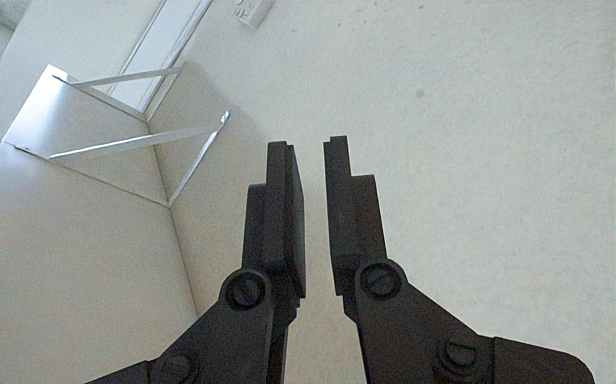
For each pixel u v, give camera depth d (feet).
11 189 2.144
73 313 1.672
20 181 2.257
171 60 5.158
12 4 17.480
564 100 1.171
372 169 1.647
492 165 1.255
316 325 1.519
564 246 1.015
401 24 1.912
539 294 1.011
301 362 1.498
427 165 1.445
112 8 7.832
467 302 1.136
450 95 1.502
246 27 3.619
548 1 1.354
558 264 1.008
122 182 3.040
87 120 3.737
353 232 0.313
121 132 4.023
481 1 1.585
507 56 1.384
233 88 3.220
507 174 1.206
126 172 3.246
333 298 1.512
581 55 1.190
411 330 0.274
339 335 1.420
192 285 2.366
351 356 1.347
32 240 1.902
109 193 2.765
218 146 2.951
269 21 3.248
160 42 8.357
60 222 2.153
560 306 0.968
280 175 0.353
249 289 0.306
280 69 2.710
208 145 3.070
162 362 0.290
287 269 0.323
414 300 0.304
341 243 0.309
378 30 2.035
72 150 2.998
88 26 7.791
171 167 3.543
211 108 3.410
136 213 2.750
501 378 0.274
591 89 1.127
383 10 2.078
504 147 1.250
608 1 1.198
